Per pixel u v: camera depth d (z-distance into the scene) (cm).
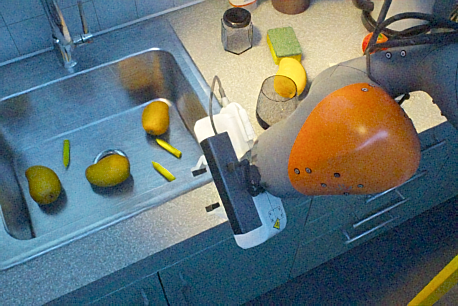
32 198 110.6
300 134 56.1
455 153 142.9
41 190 109.6
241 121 67.8
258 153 61.9
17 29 111.2
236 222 58.2
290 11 126.2
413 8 113.9
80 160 121.2
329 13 127.4
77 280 86.5
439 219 194.6
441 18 45.8
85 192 116.0
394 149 50.4
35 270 87.5
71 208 113.6
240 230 58.0
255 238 68.2
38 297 84.7
